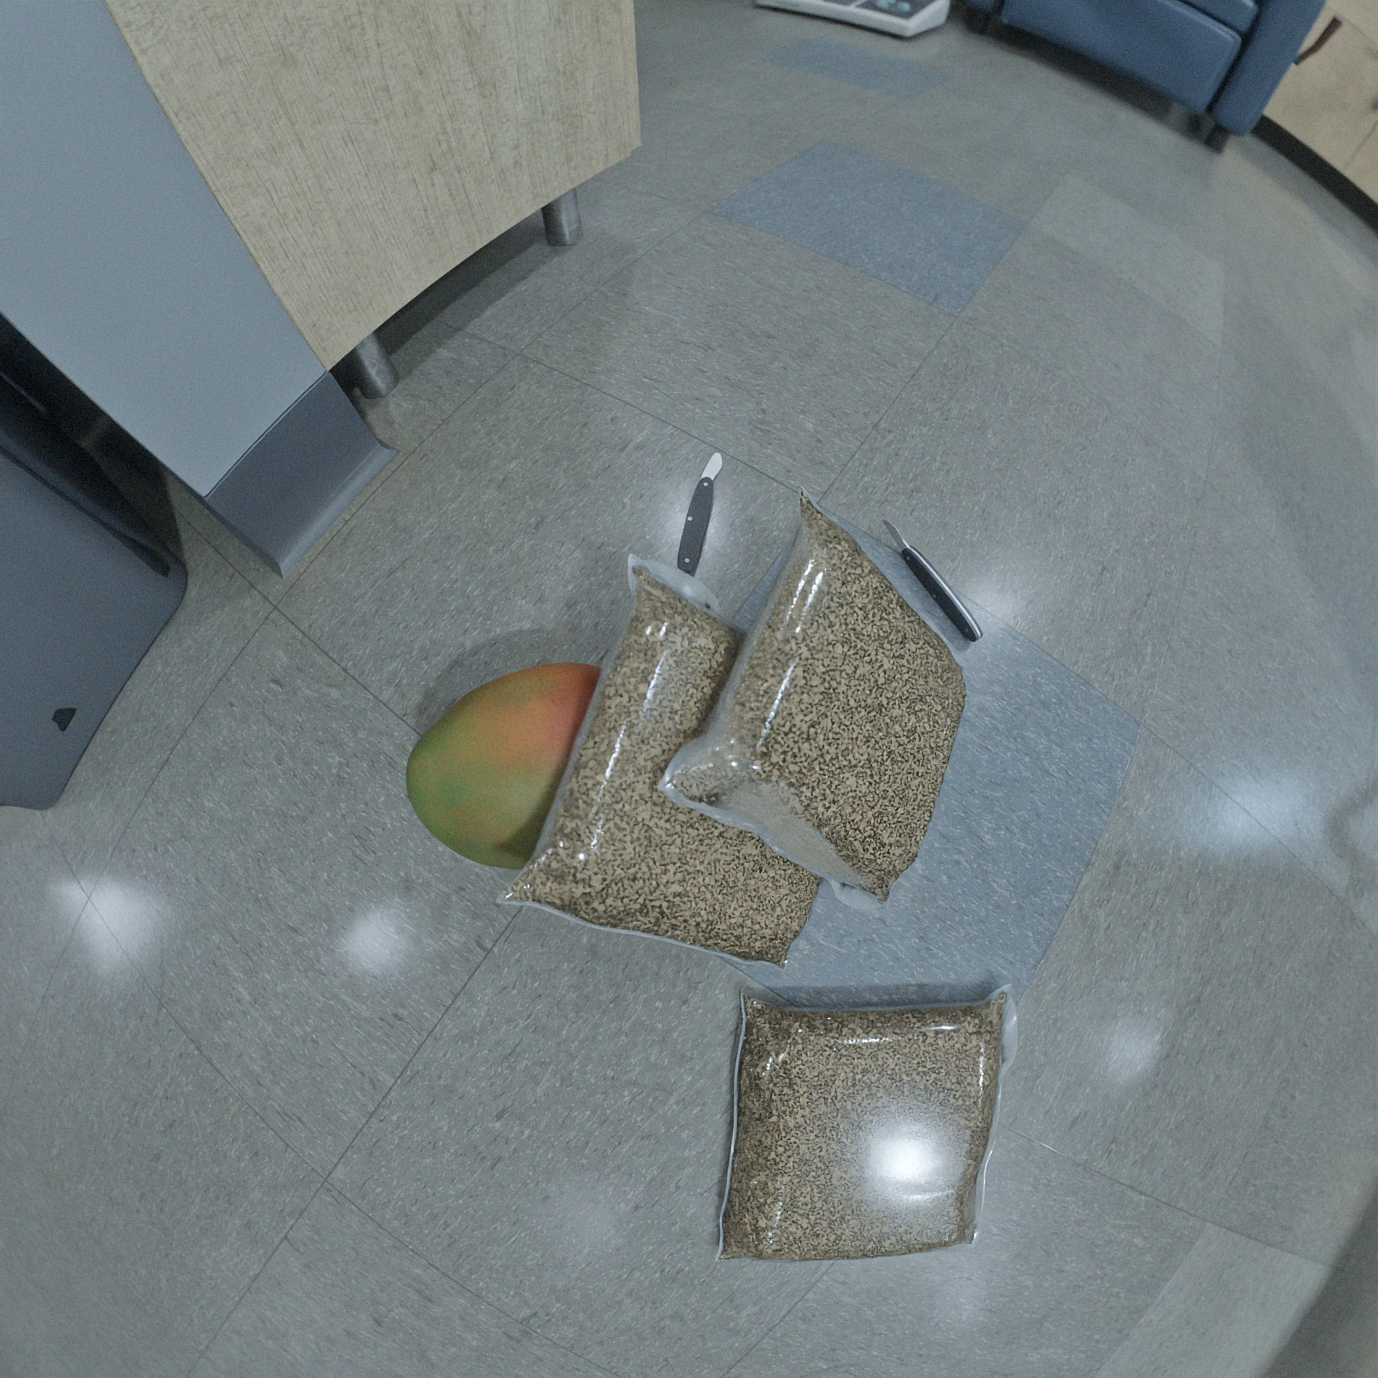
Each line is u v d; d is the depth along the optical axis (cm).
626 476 42.1
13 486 21.7
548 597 39.4
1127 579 40.3
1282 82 68.5
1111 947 32.8
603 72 32.9
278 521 37.2
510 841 27.2
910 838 31.3
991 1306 25.7
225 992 31.6
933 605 39.4
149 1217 25.6
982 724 37.0
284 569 39.8
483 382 45.1
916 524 41.2
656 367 45.3
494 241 51.4
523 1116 30.3
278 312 27.1
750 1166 27.8
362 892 33.9
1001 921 33.5
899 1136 27.2
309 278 28.5
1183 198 63.6
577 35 28.3
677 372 45.1
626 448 42.8
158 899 33.1
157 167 15.1
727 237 51.0
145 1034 30.2
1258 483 44.1
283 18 14.3
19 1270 20.4
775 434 43.3
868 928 33.6
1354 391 51.4
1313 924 32.3
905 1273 27.0
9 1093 26.9
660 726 25.8
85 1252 23.2
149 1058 29.7
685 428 43.4
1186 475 43.7
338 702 37.3
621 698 25.3
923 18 76.0
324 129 21.7
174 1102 28.9
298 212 24.6
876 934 33.5
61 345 16.8
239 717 37.0
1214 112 68.2
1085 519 41.7
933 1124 27.3
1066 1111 29.8
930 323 47.7
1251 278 57.2
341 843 34.7
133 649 36.7
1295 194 78.1
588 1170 29.4
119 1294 22.4
